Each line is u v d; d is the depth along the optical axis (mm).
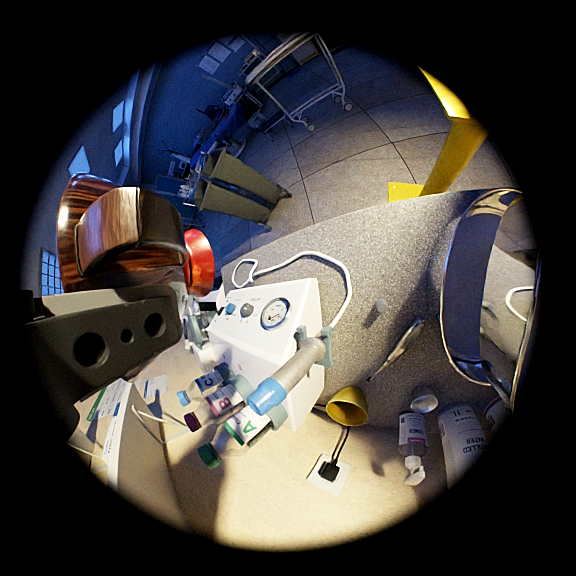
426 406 101
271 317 217
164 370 551
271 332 200
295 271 310
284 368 103
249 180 852
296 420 164
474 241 61
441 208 92
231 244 2096
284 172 1198
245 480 102
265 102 1054
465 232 70
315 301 240
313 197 1054
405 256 155
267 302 258
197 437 204
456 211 73
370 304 208
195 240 77
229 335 261
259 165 1437
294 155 1061
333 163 835
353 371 236
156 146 1434
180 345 971
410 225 139
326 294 266
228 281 539
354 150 670
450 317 105
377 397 194
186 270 59
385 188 635
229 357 266
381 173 611
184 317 1003
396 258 167
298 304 206
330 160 841
